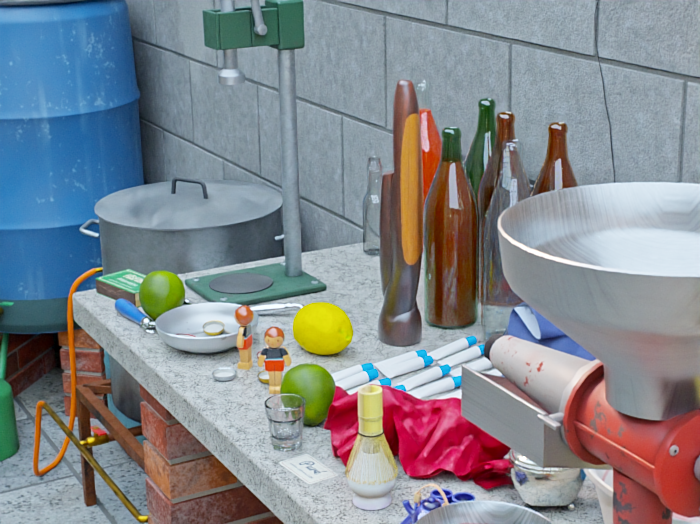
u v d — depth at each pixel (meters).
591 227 1.128
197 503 2.308
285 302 2.209
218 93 3.431
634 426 1.036
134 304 2.197
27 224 3.565
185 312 2.084
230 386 1.885
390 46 2.635
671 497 1.011
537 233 1.100
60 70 3.487
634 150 2.044
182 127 3.689
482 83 2.373
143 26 3.828
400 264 1.974
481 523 1.427
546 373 1.144
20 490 3.405
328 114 2.910
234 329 2.063
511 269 0.996
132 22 3.903
